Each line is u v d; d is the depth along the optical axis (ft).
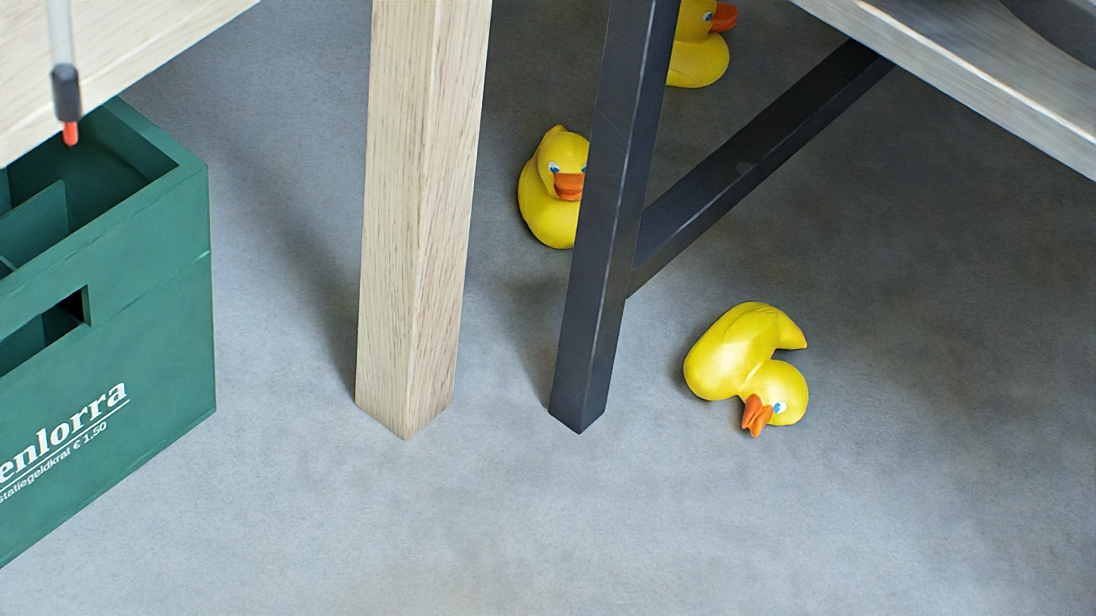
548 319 5.194
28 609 4.533
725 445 4.993
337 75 5.679
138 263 4.297
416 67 4.072
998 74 3.538
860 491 4.943
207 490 4.774
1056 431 5.115
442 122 4.183
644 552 4.776
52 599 4.554
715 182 4.852
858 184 5.596
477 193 5.446
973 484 4.987
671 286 5.302
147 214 4.211
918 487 4.966
